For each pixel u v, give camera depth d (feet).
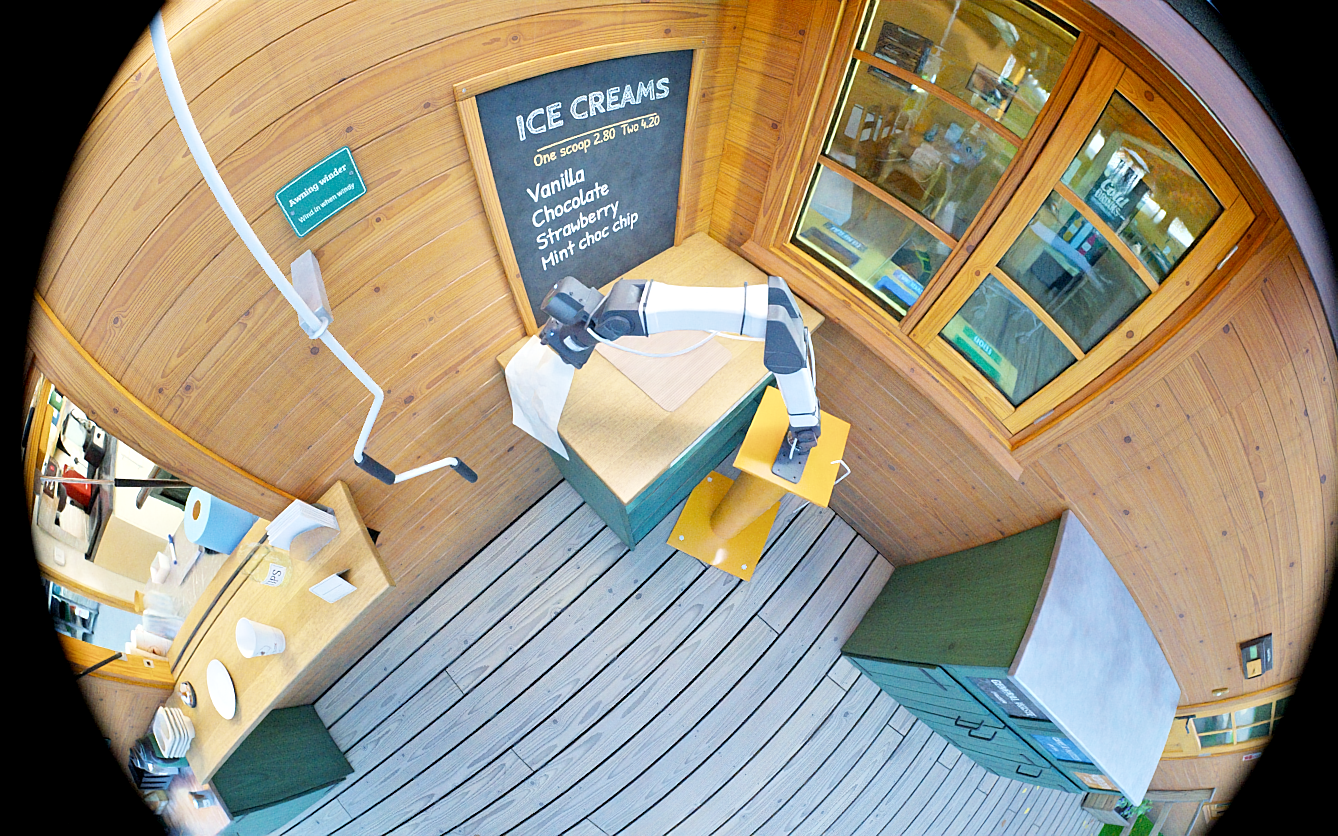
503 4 1.048
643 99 2.114
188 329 0.786
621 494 2.530
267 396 1.418
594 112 1.955
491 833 2.996
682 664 4.637
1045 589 2.168
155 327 0.587
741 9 1.897
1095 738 1.403
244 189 0.744
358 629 3.521
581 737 4.006
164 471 1.716
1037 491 2.764
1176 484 1.431
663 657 4.660
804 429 2.510
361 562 1.991
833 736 4.212
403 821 2.710
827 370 4.127
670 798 3.678
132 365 0.496
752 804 3.679
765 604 5.120
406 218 1.601
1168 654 1.611
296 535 1.701
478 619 4.575
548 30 1.328
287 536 1.662
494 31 1.149
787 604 5.130
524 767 3.661
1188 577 1.383
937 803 3.494
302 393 1.641
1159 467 1.558
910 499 4.330
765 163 2.952
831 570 5.449
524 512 5.420
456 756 3.542
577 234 2.677
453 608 4.583
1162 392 1.375
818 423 2.439
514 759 3.696
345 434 2.107
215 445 1.171
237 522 1.869
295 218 1.056
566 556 5.165
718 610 5.027
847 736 4.211
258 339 1.214
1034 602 2.250
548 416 2.713
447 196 1.710
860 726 4.280
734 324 1.766
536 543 5.226
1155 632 1.808
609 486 2.552
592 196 2.504
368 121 1.059
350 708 3.493
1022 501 2.968
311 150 0.924
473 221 1.966
